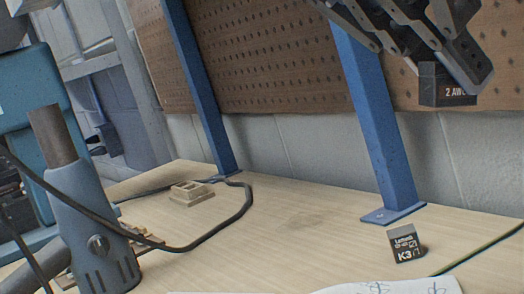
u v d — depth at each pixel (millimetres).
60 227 780
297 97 943
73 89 2575
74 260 780
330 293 555
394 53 417
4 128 1132
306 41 864
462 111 693
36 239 1127
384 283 554
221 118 1215
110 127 2165
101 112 2198
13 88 1135
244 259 777
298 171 1092
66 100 1175
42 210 1180
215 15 1084
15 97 1137
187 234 948
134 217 1147
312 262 703
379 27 403
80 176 770
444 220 699
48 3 711
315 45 849
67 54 2423
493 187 695
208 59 1180
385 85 737
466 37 383
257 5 945
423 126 760
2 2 1111
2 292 757
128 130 2023
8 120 1134
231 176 1217
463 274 570
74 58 2340
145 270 851
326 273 664
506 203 686
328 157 985
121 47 1575
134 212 1183
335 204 868
